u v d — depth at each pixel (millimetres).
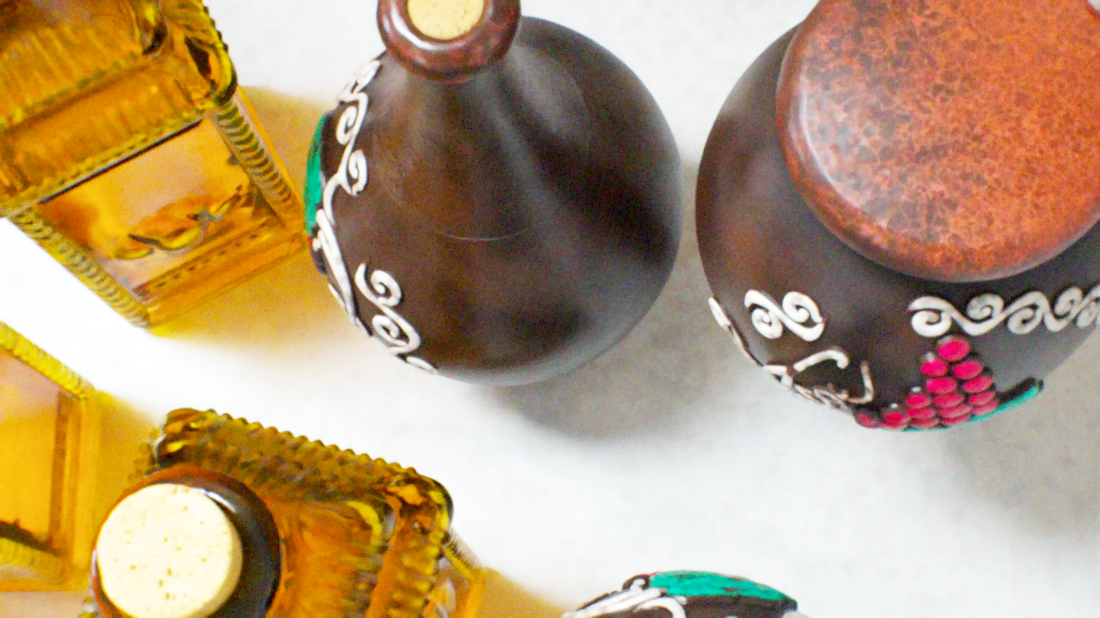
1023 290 439
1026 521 626
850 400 473
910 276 433
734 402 641
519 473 639
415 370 650
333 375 651
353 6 686
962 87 413
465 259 513
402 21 424
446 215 503
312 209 547
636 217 532
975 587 621
